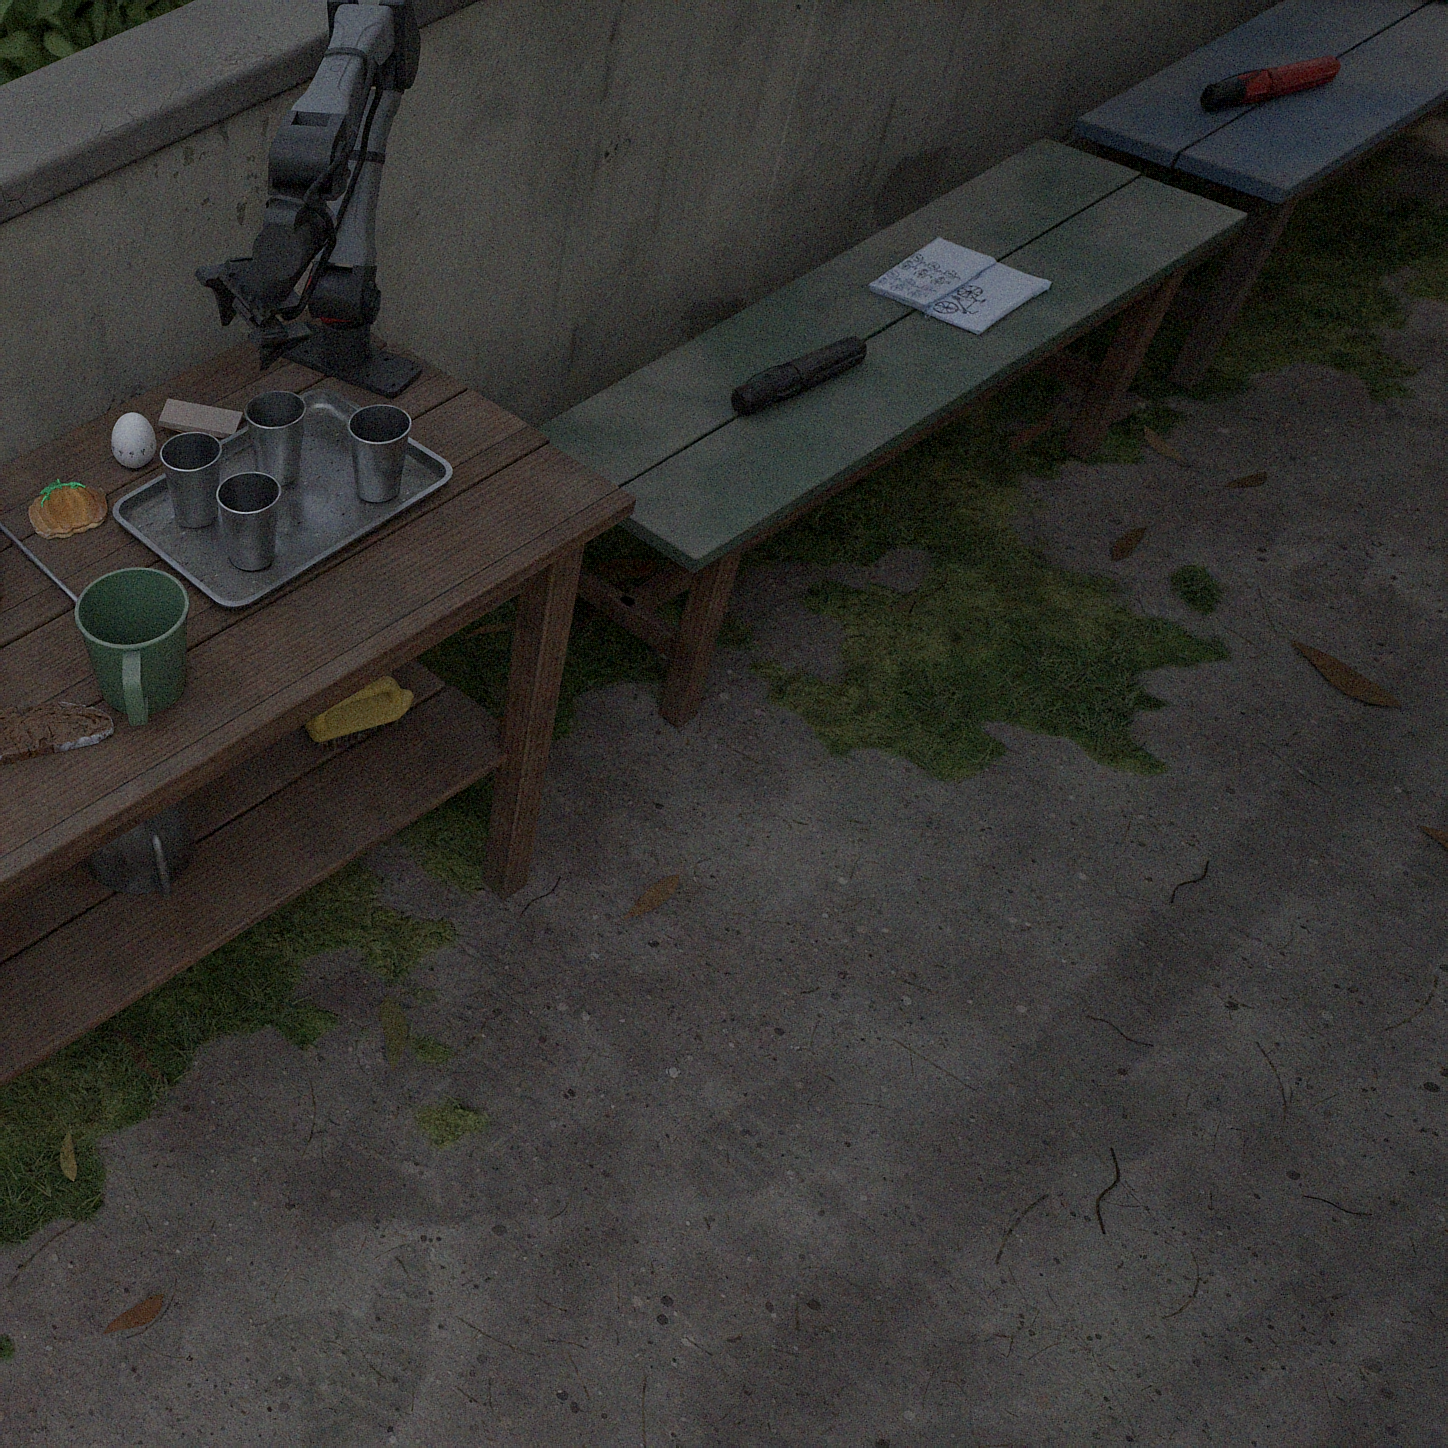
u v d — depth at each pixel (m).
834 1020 2.044
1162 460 2.641
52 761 1.539
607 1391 1.779
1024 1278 1.793
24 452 2.000
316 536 1.700
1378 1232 1.769
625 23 2.128
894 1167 1.902
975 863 2.170
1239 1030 1.952
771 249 2.683
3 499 1.831
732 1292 1.831
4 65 3.967
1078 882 2.126
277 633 1.612
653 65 2.214
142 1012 2.212
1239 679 2.313
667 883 2.217
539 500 1.688
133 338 1.982
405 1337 1.853
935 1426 1.704
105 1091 2.135
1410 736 2.202
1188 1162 1.853
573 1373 1.797
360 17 1.613
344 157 1.528
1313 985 1.977
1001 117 2.843
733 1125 1.968
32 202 1.744
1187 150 2.484
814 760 2.330
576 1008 2.113
